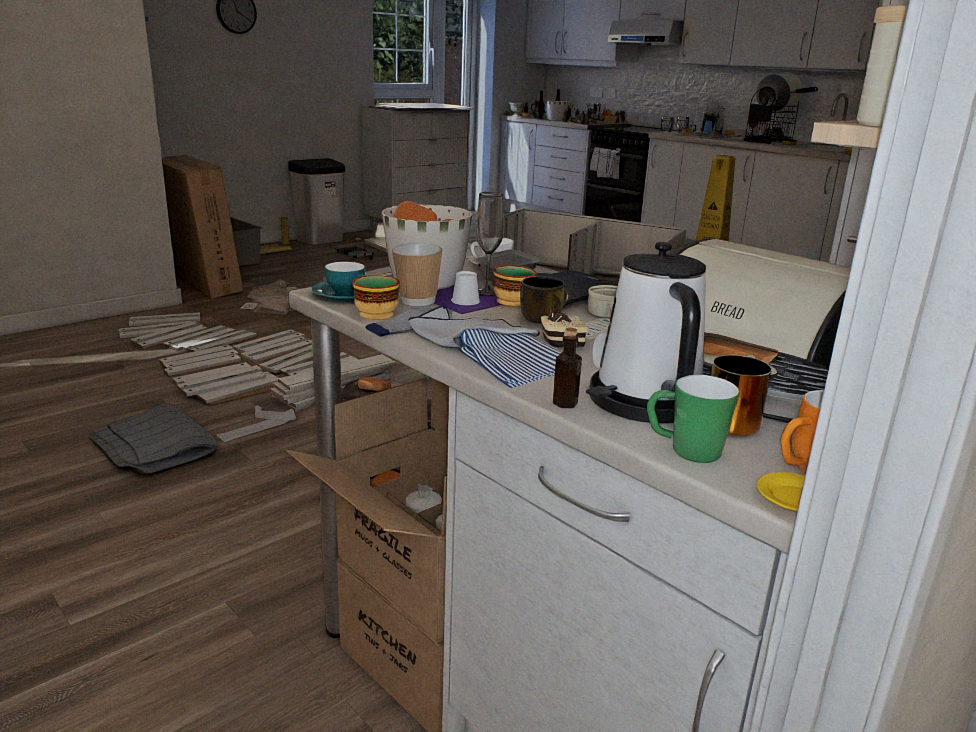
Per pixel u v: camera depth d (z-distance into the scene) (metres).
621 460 1.042
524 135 6.998
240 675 1.827
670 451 1.030
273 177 5.808
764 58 5.473
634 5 6.154
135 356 3.670
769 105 5.390
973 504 0.815
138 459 2.669
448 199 6.444
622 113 6.775
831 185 5.067
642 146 6.100
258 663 1.865
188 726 1.685
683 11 5.852
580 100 7.156
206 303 4.472
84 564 2.193
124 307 4.224
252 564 2.223
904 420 0.676
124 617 1.997
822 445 0.745
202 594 2.093
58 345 3.763
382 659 1.775
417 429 1.885
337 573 1.843
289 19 5.529
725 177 4.459
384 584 1.685
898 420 0.680
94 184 3.951
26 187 3.750
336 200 5.907
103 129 3.903
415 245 1.615
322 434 1.746
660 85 6.496
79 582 2.119
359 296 1.476
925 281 0.627
